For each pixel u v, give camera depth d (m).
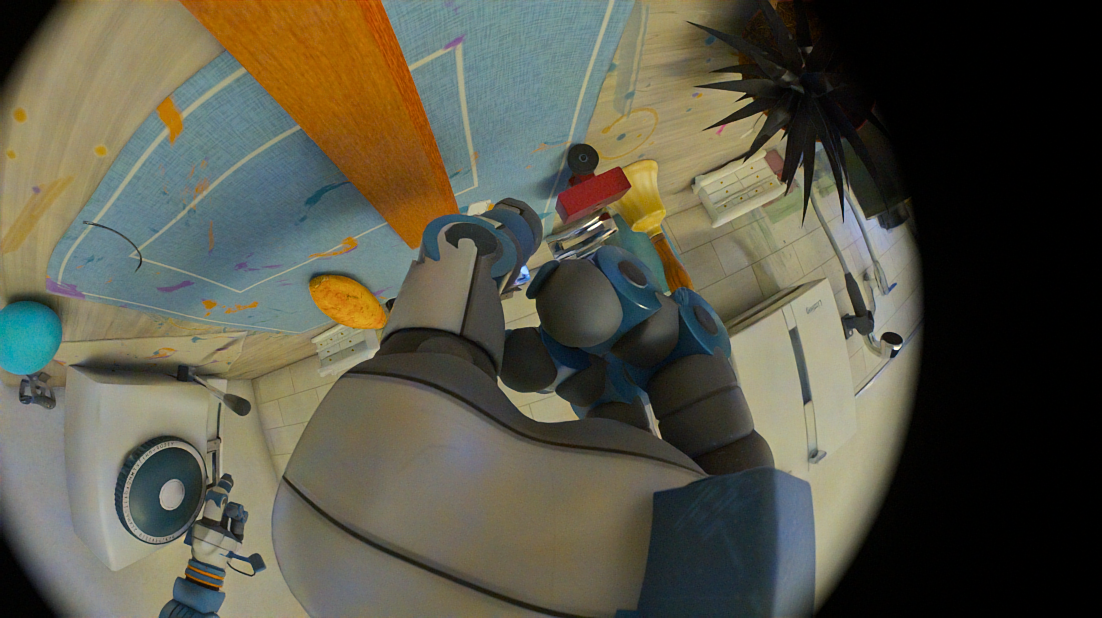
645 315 0.053
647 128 0.166
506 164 0.185
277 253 0.202
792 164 0.068
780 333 0.234
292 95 0.079
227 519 0.310
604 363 0.077
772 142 0.193
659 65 0.104
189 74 0.060
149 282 0.158
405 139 0.121
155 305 0.188
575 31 0.085
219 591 0.207
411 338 0.053
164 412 0.284
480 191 0.211
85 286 0.117
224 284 0.211
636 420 0.066
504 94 0.122
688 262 0.392
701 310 0.054
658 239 0.229
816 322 0.204
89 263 0.105
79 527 0.136
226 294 0.228
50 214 0.062
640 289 0.054
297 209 0.164
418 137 0.123
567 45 0.094
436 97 0.116
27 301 0.081
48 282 0.090
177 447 0.278
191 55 0.054
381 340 0.062
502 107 0.131
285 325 0.368
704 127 0.166
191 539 0.227
